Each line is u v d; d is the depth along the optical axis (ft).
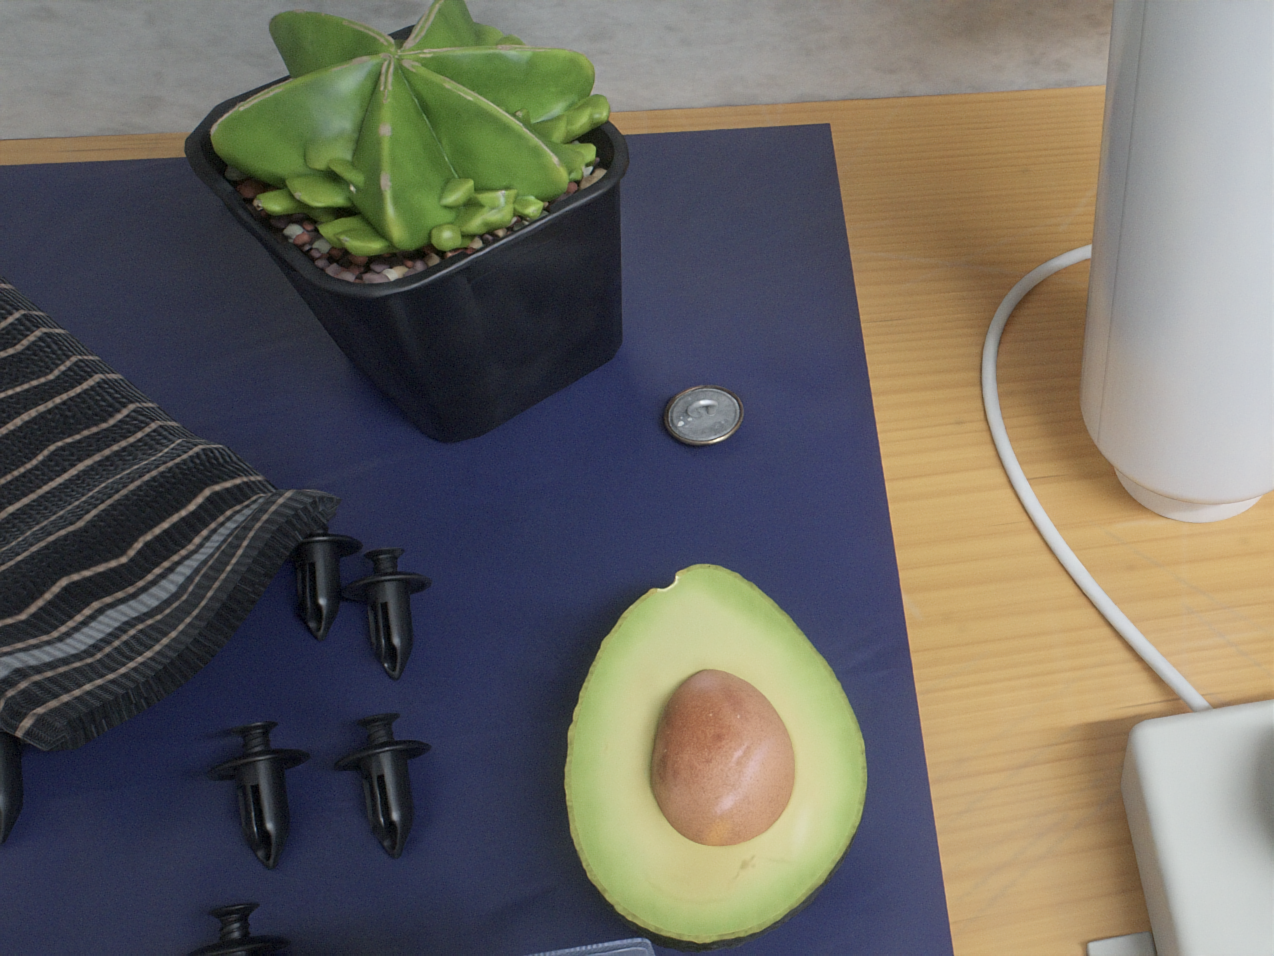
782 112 1.831
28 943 1.187
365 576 1.398
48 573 1.303
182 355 1.517
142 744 1.285
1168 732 1.278
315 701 1.323
